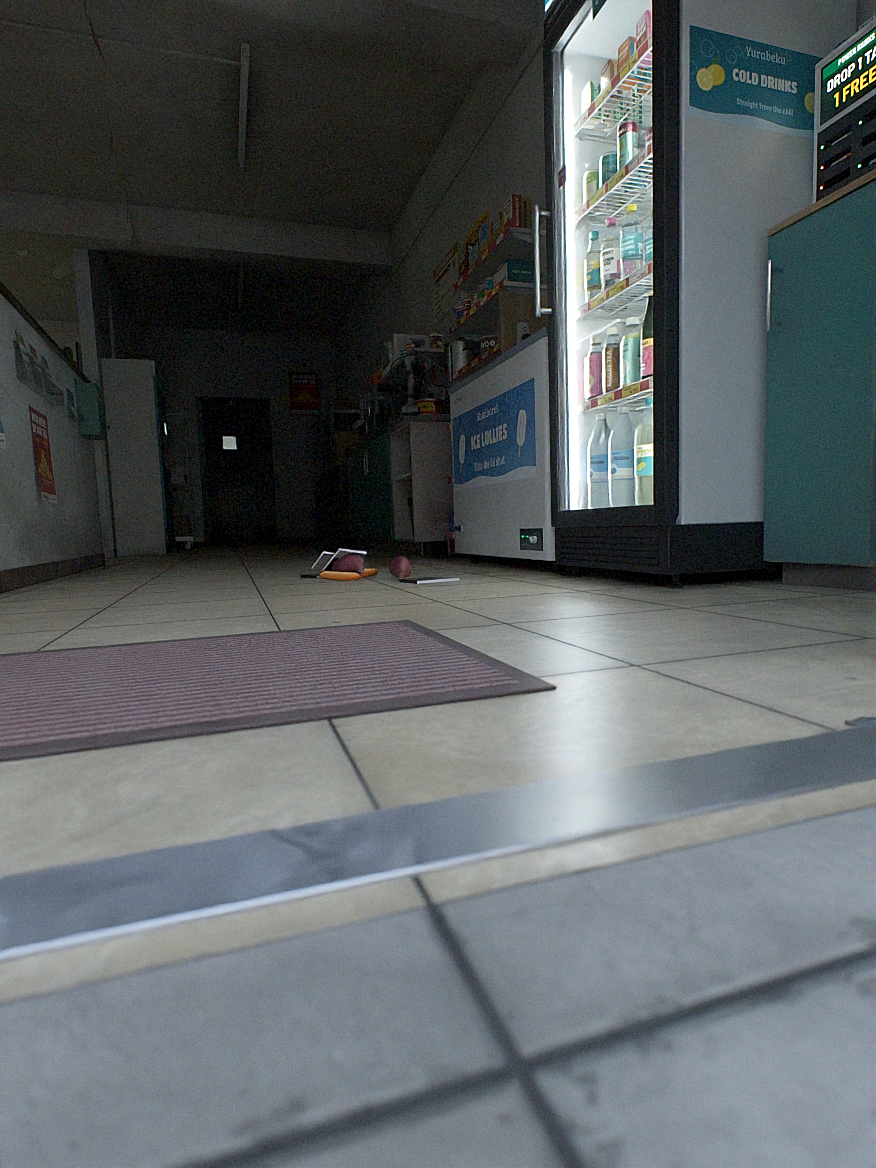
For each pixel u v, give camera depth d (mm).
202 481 9022
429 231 5098
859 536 1435
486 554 2762
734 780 444
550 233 2066
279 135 4584
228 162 4895
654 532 1680
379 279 6694
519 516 2427
